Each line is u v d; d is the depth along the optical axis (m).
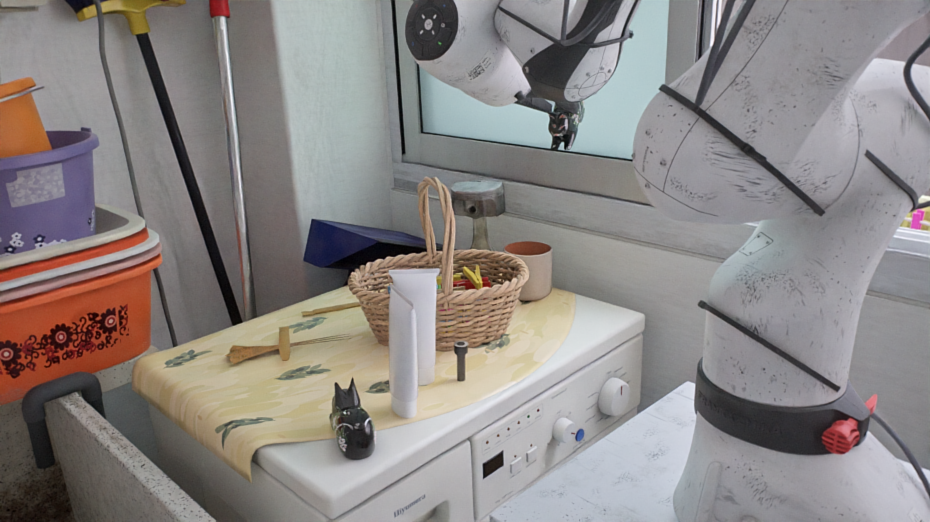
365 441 0.796
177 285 1.539
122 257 1.130
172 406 0.967
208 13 1.464
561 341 1.055
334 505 0.752
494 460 0.934
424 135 1.494
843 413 0.560
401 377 0.856
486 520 0.963
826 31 0.447
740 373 0.571
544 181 1.303
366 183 1.544
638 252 1.180
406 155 1.550
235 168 1.308
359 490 0.773
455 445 0.884
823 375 0.553
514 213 1.365
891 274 0.931
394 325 0.838
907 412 0.953
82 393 1.131
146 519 0.932
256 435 0.852
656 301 1.181
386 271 1.137
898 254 0.919
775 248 0.577
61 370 1.135
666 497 0.683
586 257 1.258
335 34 1.414
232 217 1.596
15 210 1.041
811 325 0.537
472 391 0.932
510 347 1.044
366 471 0.784
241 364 1.031
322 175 1.461
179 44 1.437
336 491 0.756
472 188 1.217
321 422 0.878
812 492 0.555
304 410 0.906
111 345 1.181
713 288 0.593
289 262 1.514
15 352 1.078
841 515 0.545
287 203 1.456
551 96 0.737
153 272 1.496
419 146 1.514
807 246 0.558
